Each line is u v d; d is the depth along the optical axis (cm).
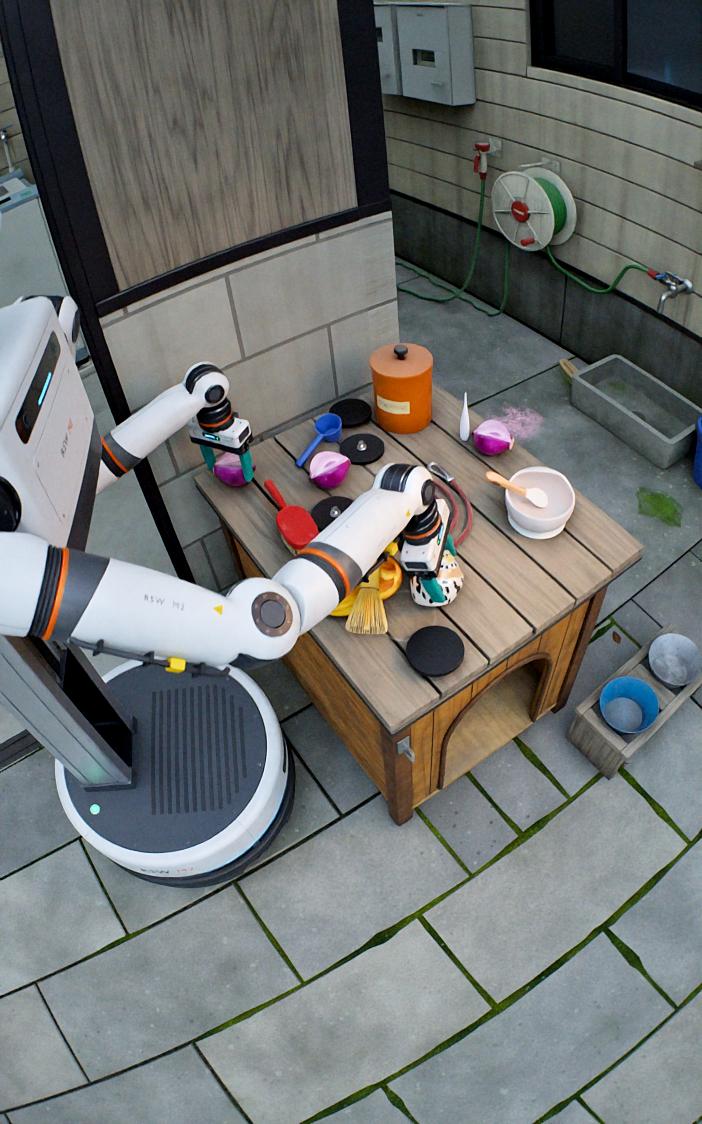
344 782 157.5
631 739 156.4
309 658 140.8
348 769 159.6
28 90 71.7
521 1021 115.7
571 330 255.7
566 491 118.4
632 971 119.0
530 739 160.0
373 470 131.8
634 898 130.2
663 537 196.4
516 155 222.1
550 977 121.5
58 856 147.6
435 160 262.0
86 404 84.5
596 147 188.5
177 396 110.1
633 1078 101.4
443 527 100.6
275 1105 106.7
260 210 110.8
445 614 110.1
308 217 117.3
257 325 128.0
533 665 165.2
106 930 135.2
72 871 145.0
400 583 112.5
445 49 196.4
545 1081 105.1
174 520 148.2
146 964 129.7
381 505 85.4
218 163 99.7
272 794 132.2
